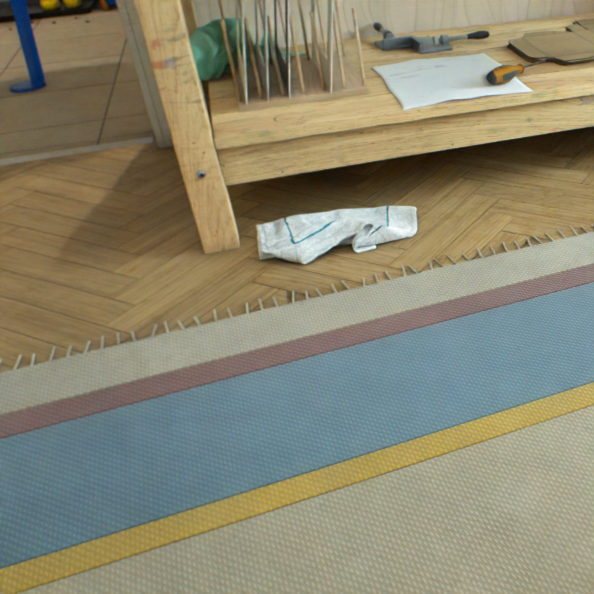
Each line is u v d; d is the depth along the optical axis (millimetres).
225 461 874
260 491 835
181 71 1143
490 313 1132
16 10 1995
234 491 835
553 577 743
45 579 734
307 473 858
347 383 994
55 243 1331
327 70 1383
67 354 1048
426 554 765
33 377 1001
